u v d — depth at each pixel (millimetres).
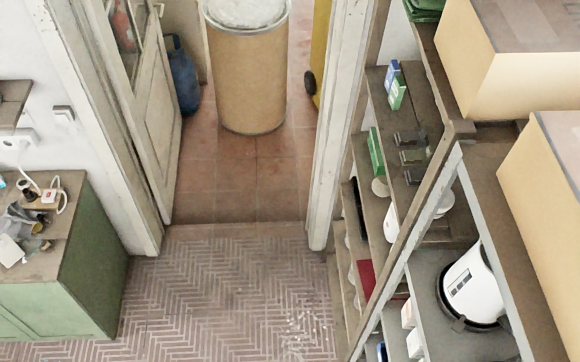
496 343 1062
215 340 2557
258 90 3126
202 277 2778
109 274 2494
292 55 4027
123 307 2671
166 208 2868
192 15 3290
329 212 2545
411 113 1472
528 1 856
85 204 2187
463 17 889
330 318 2631
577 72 808
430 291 1136
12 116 1598
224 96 3247
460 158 843
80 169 2158
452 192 1214
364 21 1554
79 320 2260
